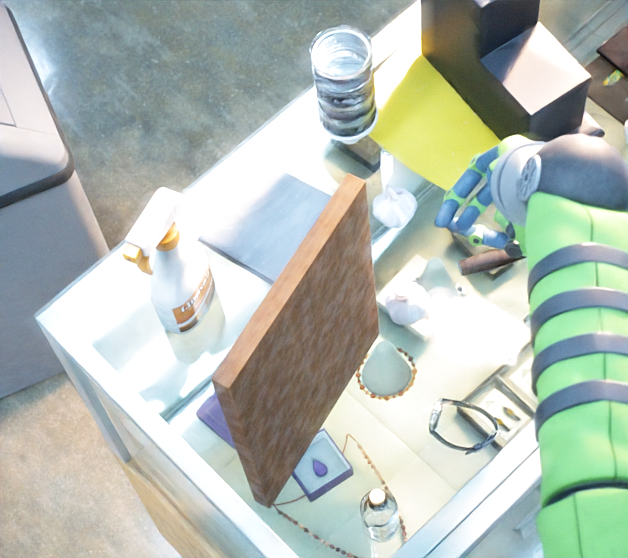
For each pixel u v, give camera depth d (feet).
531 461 5.210
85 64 9.973
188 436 6.910
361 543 6.583
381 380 6.033
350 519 6.638
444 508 5.158
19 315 8.117
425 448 6.789
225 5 10.107
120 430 6.235
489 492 5.172
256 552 5.452
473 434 6.801
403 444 6.785
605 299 3.065
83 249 7.822
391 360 5.943
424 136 5.824
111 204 9.449
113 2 10.197
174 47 9.979
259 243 5.641
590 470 2.849
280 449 4.945
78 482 8.597
